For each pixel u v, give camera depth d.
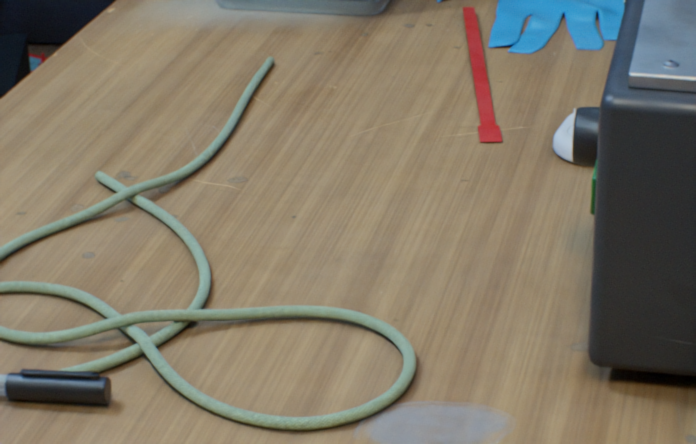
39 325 0.682
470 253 0.734
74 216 0.769
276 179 0.815
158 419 0.613
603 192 0.588
